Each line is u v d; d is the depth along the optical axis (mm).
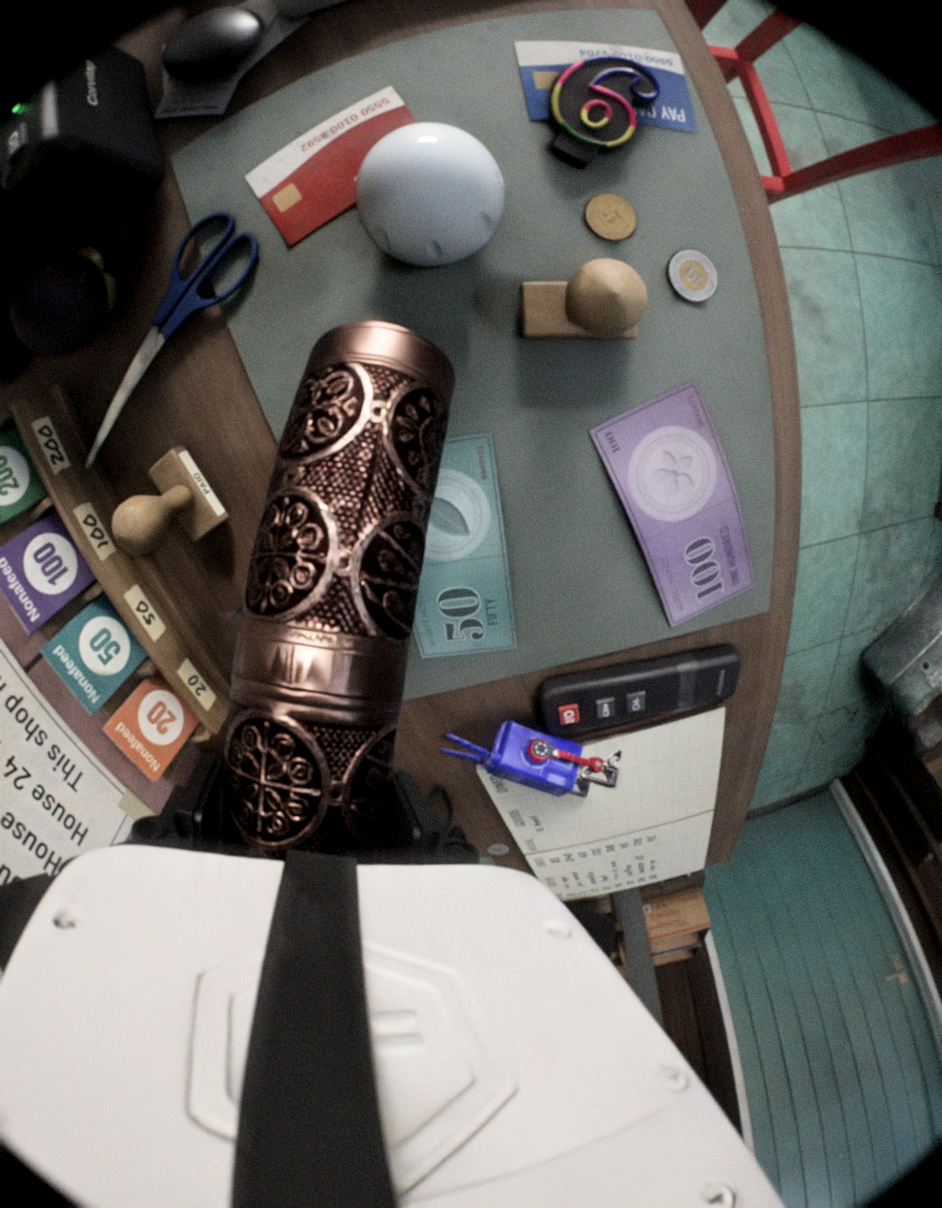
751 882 1552
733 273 150
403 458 127
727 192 124
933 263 471
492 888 77
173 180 117
